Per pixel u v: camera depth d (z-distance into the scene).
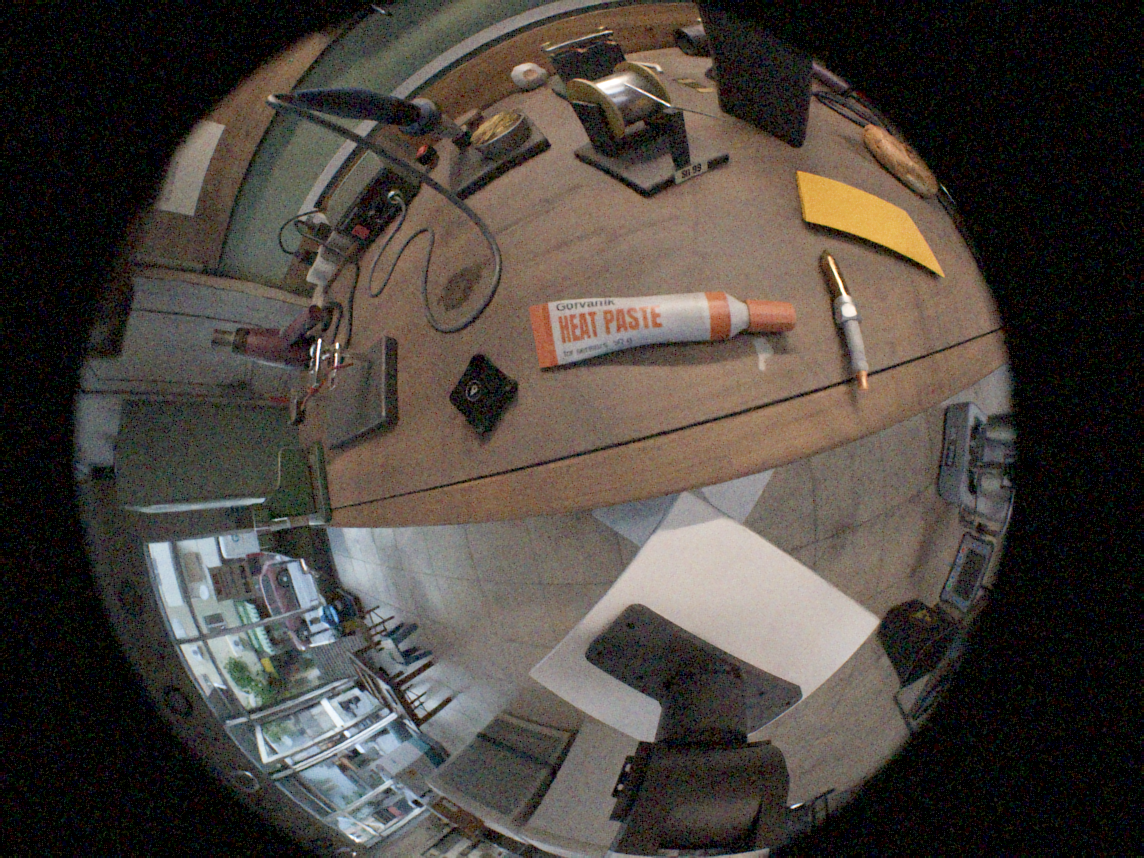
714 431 0.104
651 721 0.142
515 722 1.170
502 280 0.157
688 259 0.104
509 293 0.154
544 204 0.142
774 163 0.062
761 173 0.071
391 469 0.213
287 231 0.265
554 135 0.137
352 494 0.259
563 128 0.133
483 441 0.162
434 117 0.093
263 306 0.374
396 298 0.220
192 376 0.358
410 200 0.237
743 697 0.087
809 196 0.054
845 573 0.512
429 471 0.187
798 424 0.084
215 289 0.216
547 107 0.140
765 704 0.090
